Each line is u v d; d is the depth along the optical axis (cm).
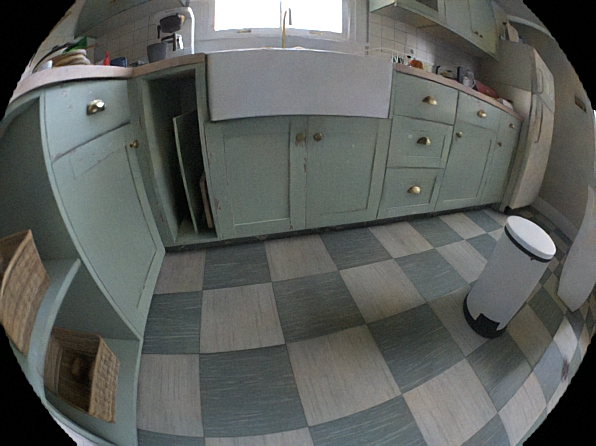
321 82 75.0
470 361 57.0
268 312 82.7
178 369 58.5
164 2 65.2
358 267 104.2
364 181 106.6
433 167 111.3
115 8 45.3
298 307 85.1
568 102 72.6
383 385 56.5
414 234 126.9
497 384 44.5
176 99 105.7
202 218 116.9
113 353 44.3
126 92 55.5
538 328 56.8
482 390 45.2
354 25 111.1
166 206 91.7
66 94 24.7
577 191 98.4
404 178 110.5
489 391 43.6
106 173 50.0
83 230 37.5
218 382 57.1
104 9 40.9
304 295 90.3
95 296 41.7
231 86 68.7
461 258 106.8
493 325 61.9
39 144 20.1
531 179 130.6
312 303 86.8
